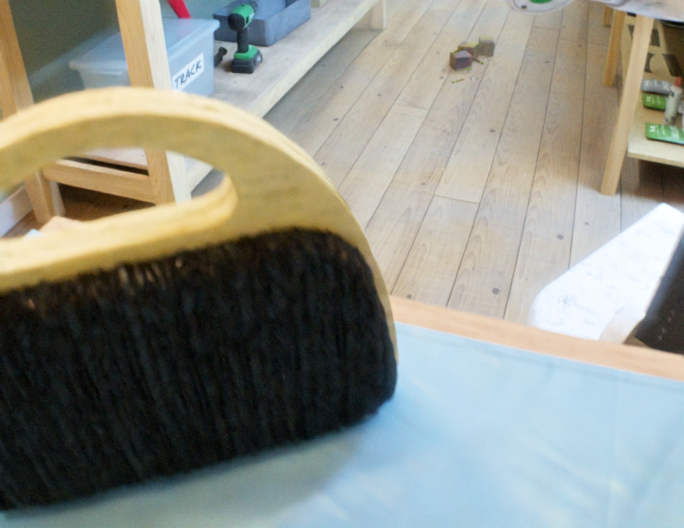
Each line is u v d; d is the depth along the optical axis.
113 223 0.285
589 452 0.367
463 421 0.392
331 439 0.384
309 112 2.460
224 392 0.321
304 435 0.368
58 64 1.973
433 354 0.438
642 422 0.382
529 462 0.365
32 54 1.850
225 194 0.293
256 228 0.292
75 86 2.077
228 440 0.348
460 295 1.637
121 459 0.327
